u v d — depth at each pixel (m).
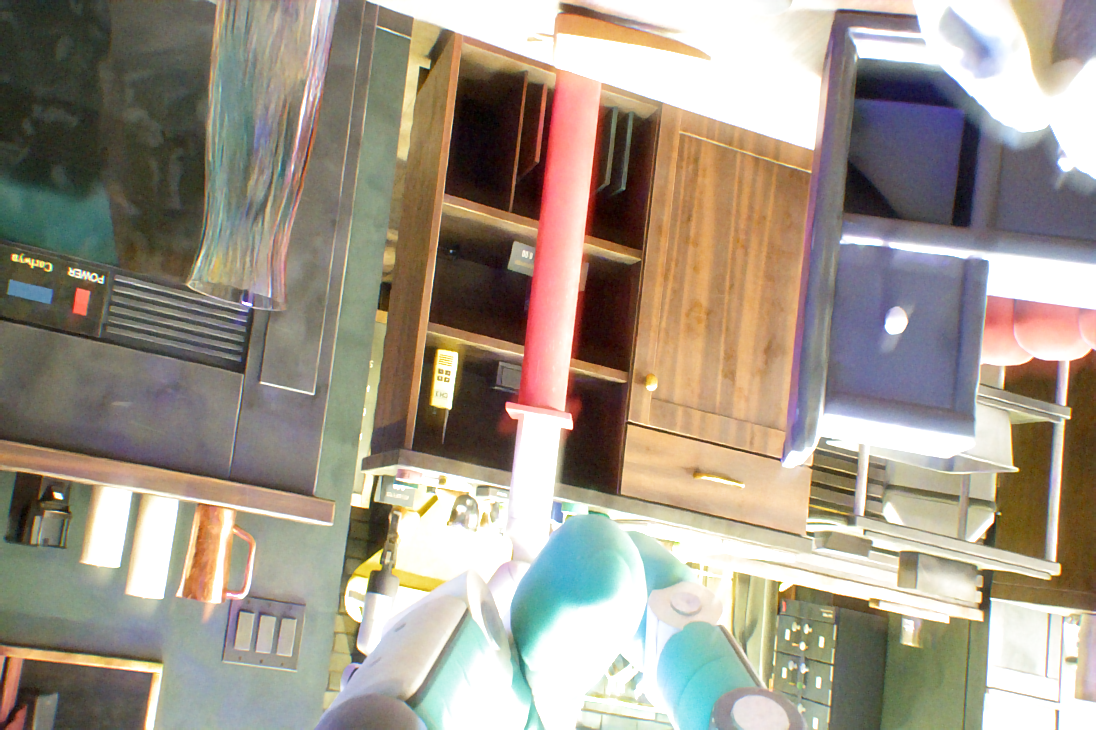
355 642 6.124
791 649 5.875
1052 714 5.036
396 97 2.862
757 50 0.881
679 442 2.965
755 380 3.049
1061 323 1.436
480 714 0.193
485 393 3.320
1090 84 0.405
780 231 3.099
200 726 2.637
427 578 4.615
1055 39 0.415
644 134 3.100
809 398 0.781
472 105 3.242
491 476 2.794
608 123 3.088
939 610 4.929
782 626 5.986
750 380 3.045
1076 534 3.500
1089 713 5.197
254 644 2.675
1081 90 0.410
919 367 0.793
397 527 2.957
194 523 2.449
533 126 3.044
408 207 3.188
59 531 2.396
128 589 2.481
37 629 2.551
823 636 5.617
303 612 2.712
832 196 0.794
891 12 0.799
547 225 2.536
